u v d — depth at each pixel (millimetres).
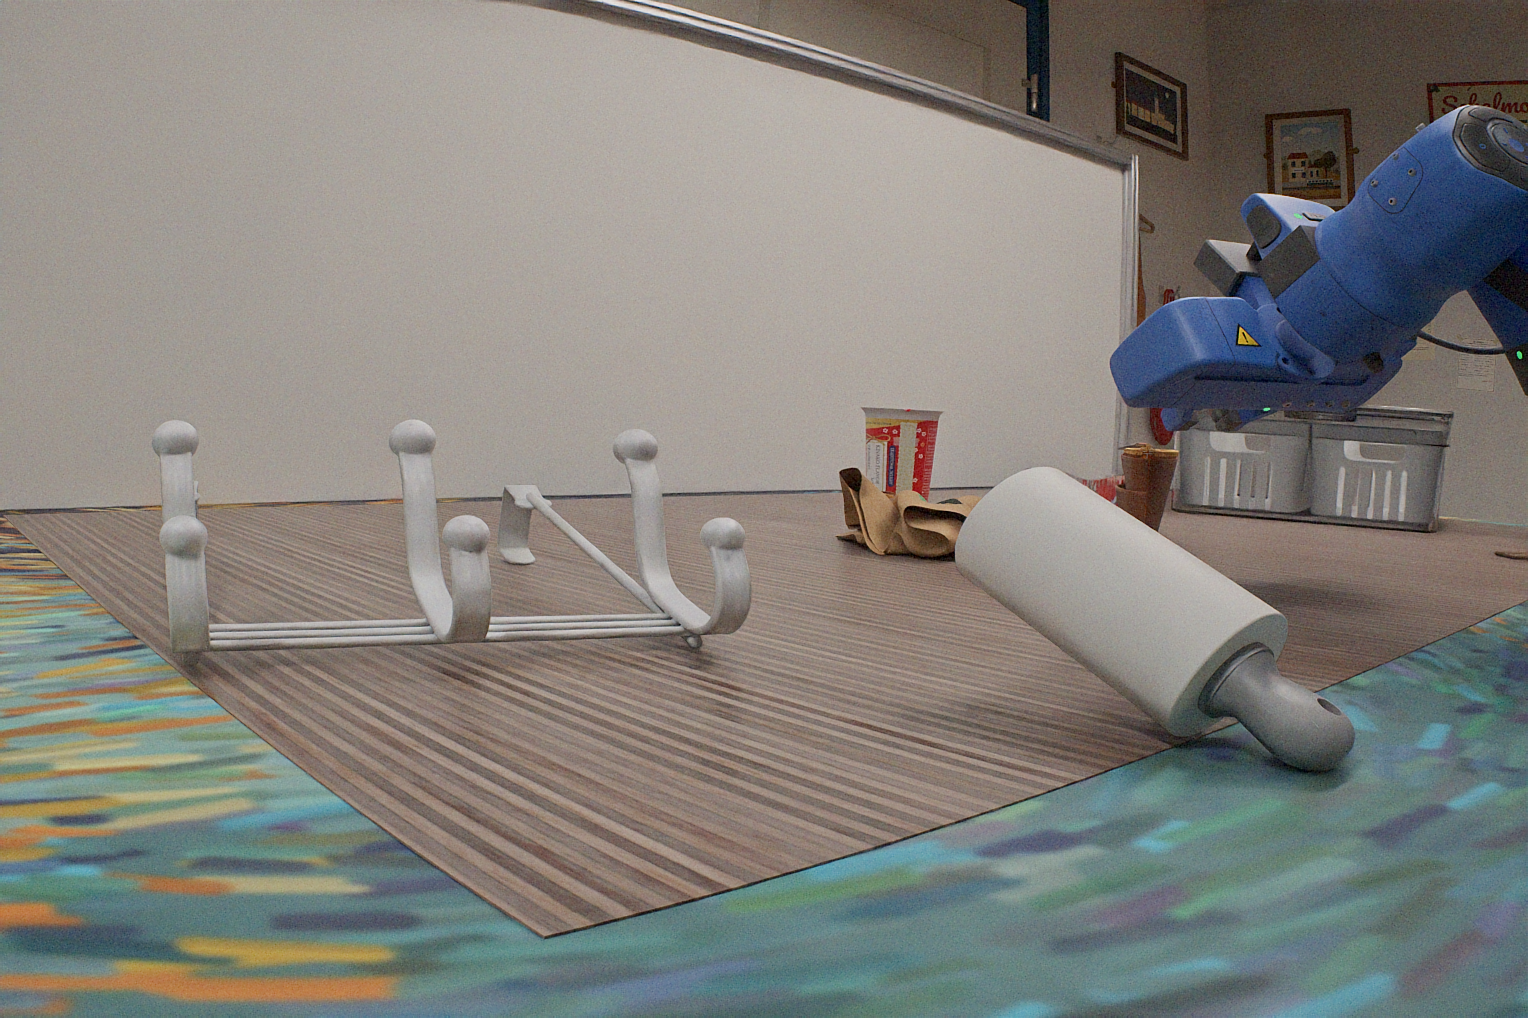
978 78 2382
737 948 203
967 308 1553
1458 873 228
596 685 399
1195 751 338
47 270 827
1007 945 206
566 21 1111
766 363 1339
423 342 1067
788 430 1372
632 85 1174
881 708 384
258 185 938
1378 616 591
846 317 1411
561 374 1169
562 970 189
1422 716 375
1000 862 249
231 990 167
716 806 281
